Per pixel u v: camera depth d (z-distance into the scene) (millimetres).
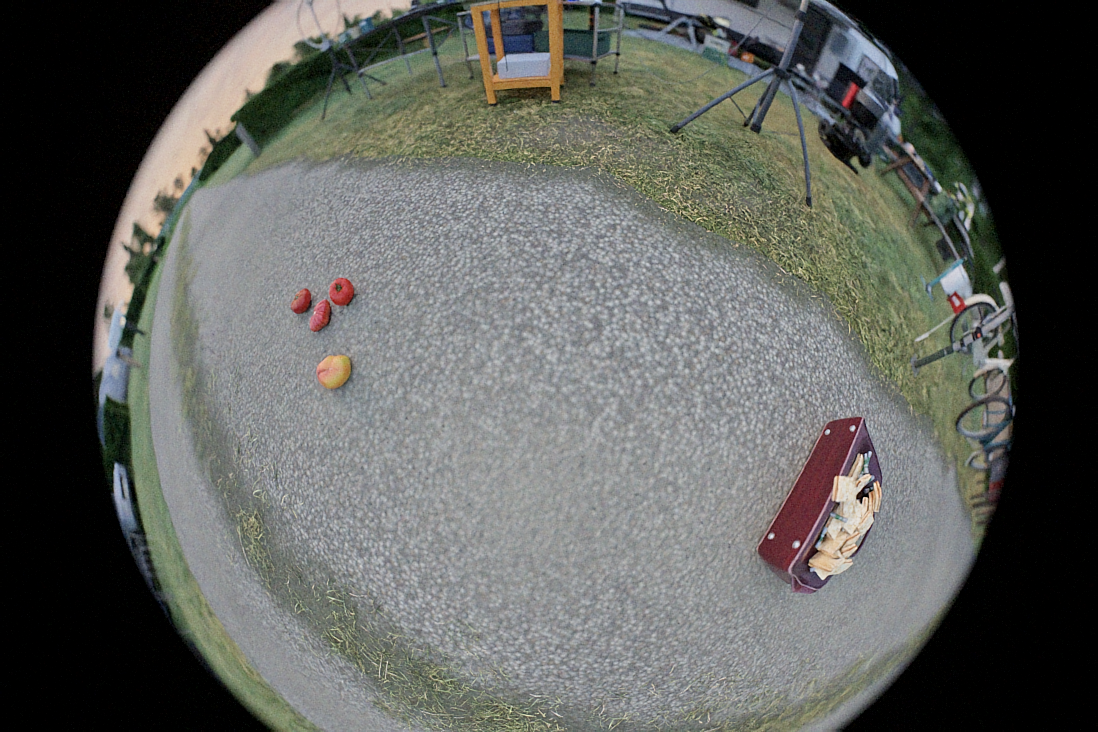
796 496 477
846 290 687
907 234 904
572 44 881
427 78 1344
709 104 738
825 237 773
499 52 858
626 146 883
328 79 1866
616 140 897
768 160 892
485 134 935
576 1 590
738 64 1969
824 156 1063
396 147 967
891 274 737
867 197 947
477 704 361
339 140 1121
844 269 705
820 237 770
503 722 332
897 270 747
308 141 1245
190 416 595
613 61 1340
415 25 2148
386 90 1384
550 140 898
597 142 889
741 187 827
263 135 1588
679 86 1189
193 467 523
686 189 806
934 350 604
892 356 603
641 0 1919
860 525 333
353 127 1135
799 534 384
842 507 365
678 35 2519
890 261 769
